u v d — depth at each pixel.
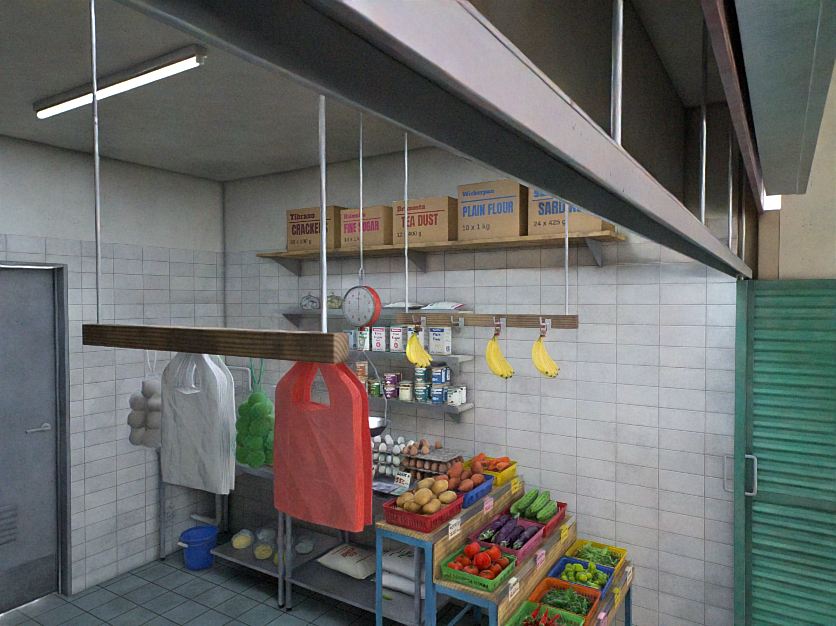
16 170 3.263
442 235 3.084
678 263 2.702
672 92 2.367
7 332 3.328
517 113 0.293
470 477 2.773
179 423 1.233
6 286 3.321
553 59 1.152
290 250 3.697
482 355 3.268
